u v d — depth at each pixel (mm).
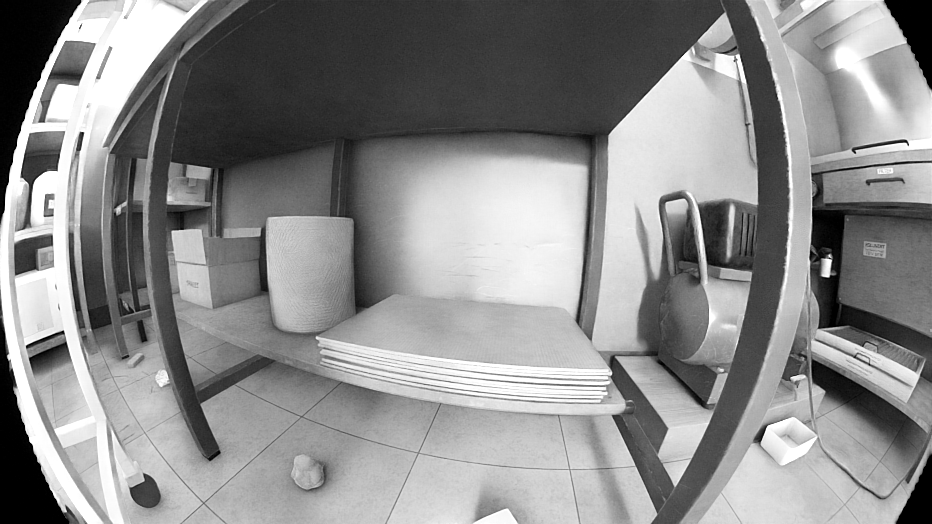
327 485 348
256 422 445
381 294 868
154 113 260
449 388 418
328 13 221
